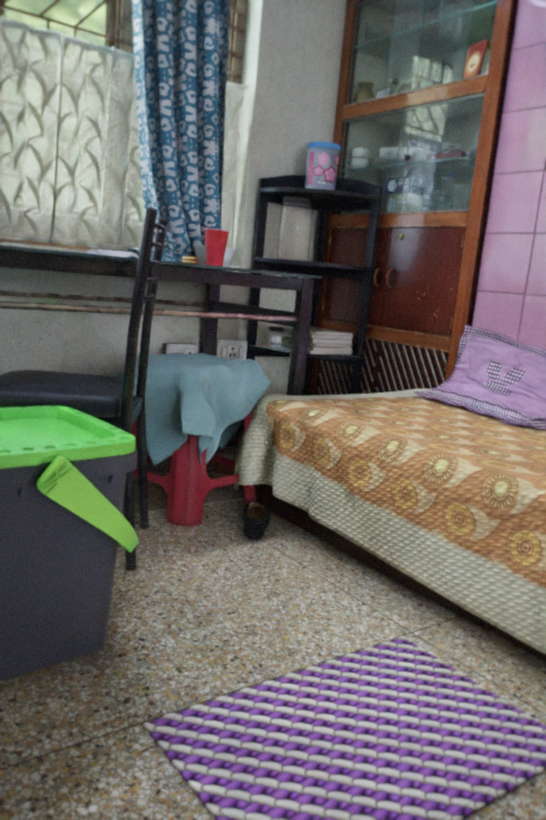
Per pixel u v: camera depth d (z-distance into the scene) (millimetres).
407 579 1714
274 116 2831
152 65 2429
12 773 981
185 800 960
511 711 1223
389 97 2736
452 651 1426
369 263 2814
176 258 2453
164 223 1789
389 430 1806
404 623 1528
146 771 1009
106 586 1287
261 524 1930
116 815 923
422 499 1589
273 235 2949
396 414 2051
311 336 2776
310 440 1919
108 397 1587
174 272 1976
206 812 942
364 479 1746
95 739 1067
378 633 1473
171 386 1967
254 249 2875
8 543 1131
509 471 1474
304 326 2289
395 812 963
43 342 2470
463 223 2475
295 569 1763
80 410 1565
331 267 2794
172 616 1467
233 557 1803
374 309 2862
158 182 2516
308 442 1929
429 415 2084
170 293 2723
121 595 1541
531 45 2252
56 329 2488
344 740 1109
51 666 1248
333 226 3042
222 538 1927
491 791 1019
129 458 1234
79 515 1152
